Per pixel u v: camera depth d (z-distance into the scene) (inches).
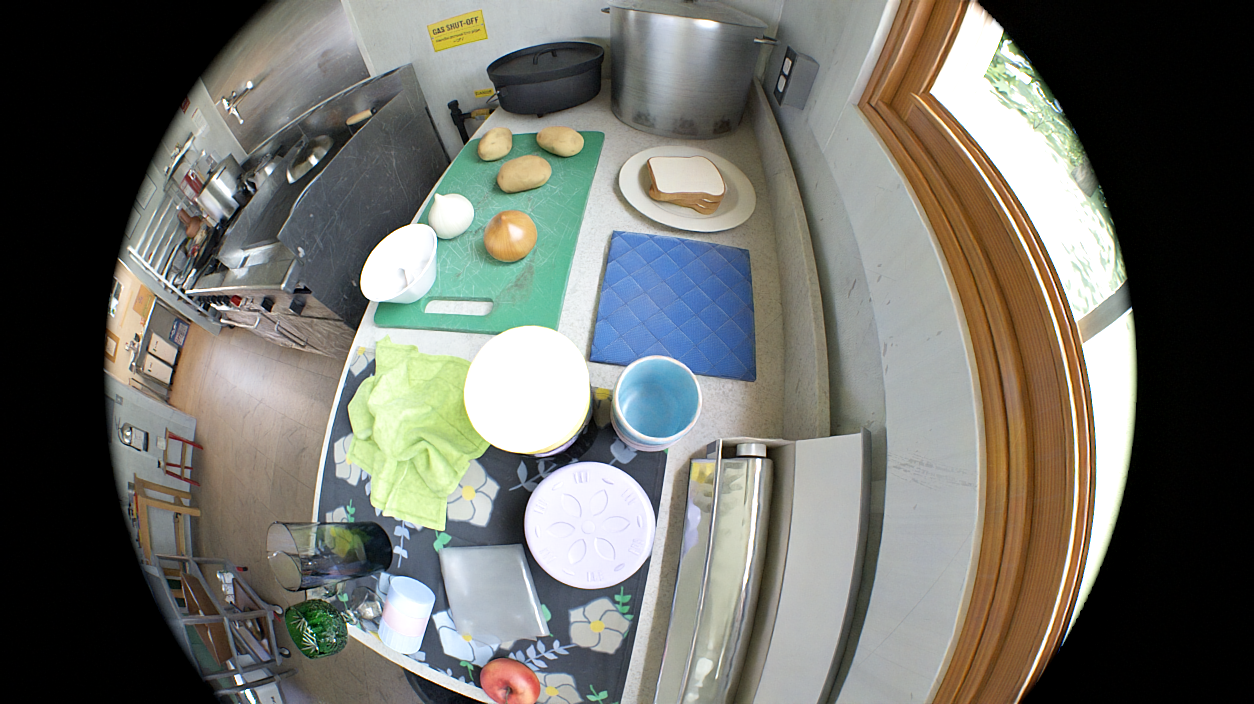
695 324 15.97
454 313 16.57
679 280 16.82
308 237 19.46
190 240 27.96
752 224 18.67
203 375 52.63
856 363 11.27
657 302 16.38
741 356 15.29
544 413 9.21
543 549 10.51
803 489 10.66
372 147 23.15
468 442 14.18
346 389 15.12
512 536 13.07
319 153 23.98
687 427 10.67
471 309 16.63
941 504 5.15
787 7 12.90
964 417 4.99
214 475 42.09
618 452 14.30
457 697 20.94
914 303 7.30
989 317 4.63
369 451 13.95
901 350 7.92
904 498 6.67
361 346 16.02
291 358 54.14
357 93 21.29
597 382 15.35
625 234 17.60
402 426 13.10
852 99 9.08
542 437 8.99
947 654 2.77
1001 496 3.48
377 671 33.56
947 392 5.73
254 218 21.72
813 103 13.68
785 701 7.11
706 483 12.48
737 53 14.10
